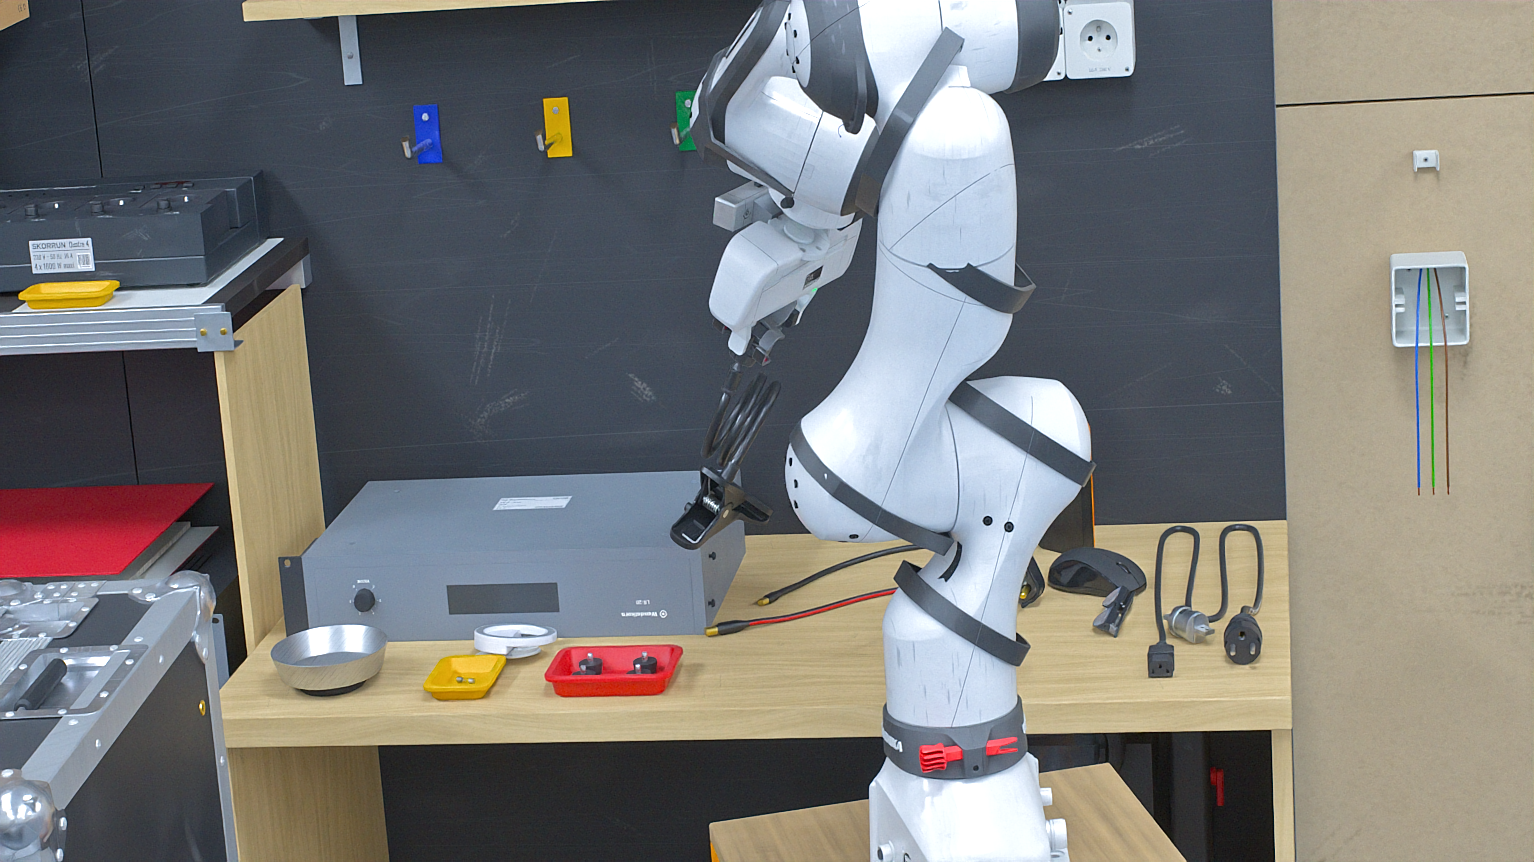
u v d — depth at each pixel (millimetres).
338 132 3521
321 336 3583
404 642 3307
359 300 3565
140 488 3624
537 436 3572
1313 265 3464
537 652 3222
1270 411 3432
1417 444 3430
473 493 3472
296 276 3538
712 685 3111
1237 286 3404
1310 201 3447
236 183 3456
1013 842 2541
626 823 3672
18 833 2379
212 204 3354
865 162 2818
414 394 3583
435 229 3531
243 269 3414
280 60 3511
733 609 3322
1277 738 3001
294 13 3339
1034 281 3438
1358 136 3422
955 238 2417
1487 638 3536
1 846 2391
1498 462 3485
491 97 3483
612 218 3495
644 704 3076
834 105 2441
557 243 3512
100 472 3667
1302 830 3626
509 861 3707
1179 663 3065
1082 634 3164
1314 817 3620
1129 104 3374
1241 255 3395
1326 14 3395
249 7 3345
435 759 3690
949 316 2450
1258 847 3557
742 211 2999
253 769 3254
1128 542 3427
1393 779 3594
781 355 3503
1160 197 3393
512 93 3478
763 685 3100
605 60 3452
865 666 3127
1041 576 3256
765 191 3026
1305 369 3494
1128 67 3316
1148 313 3426
